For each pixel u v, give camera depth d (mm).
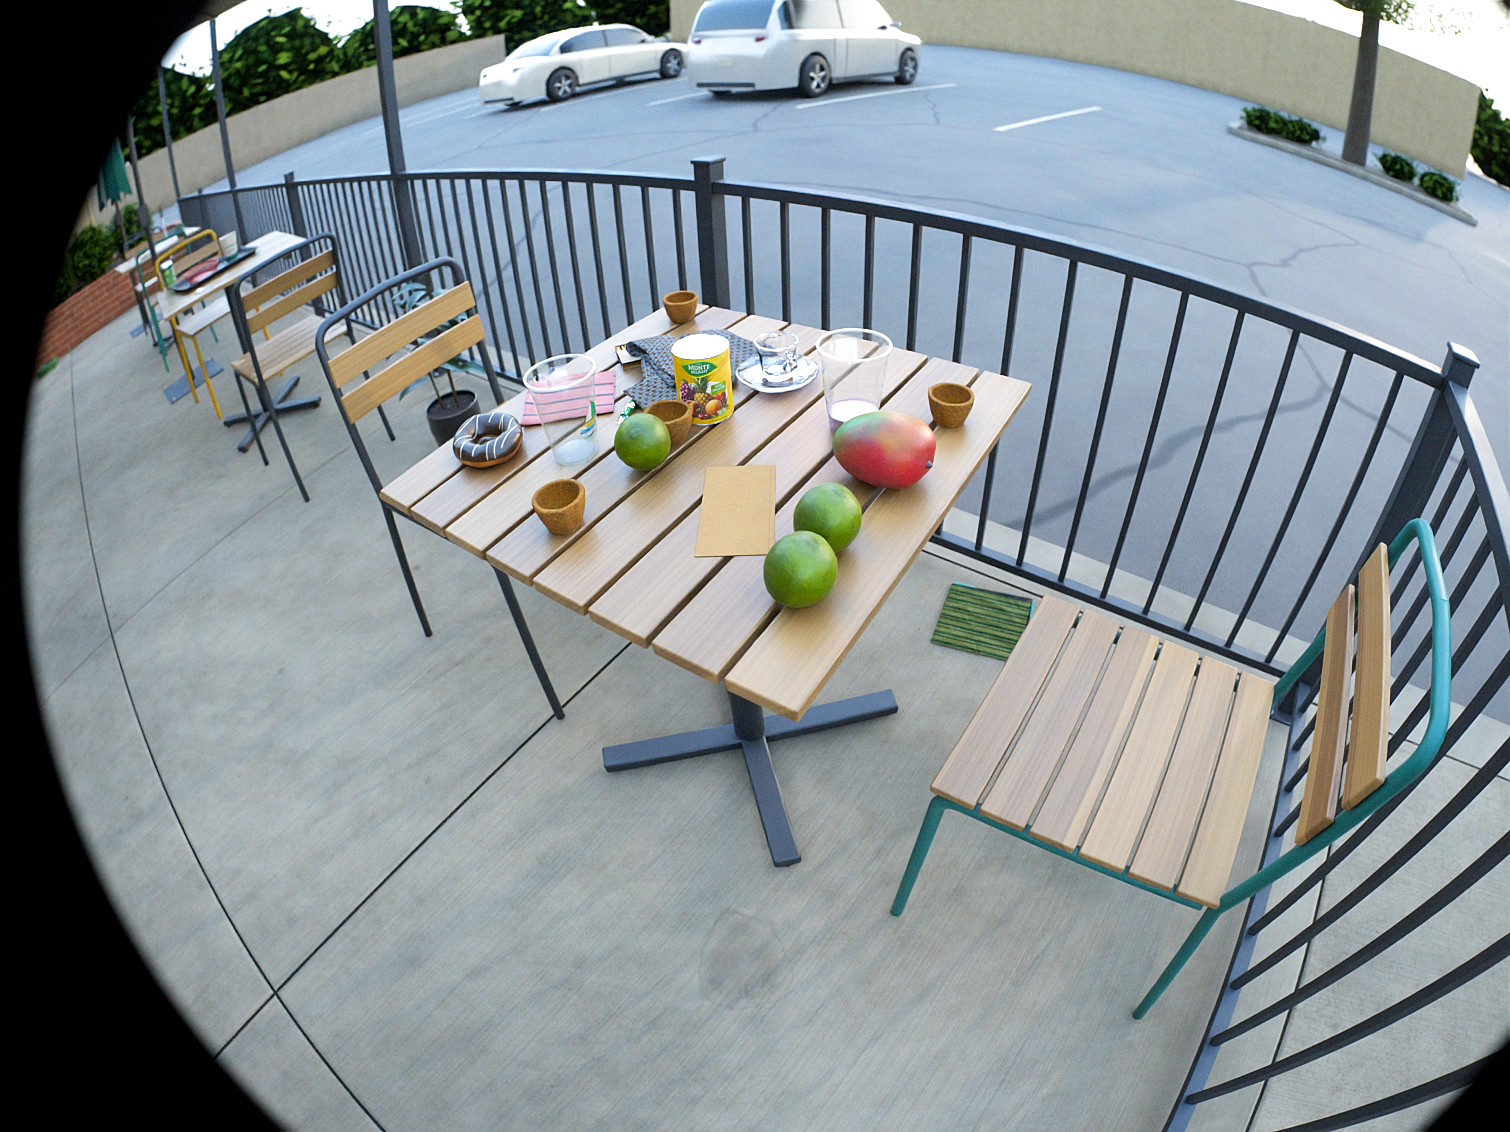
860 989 1056
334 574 1768
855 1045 975
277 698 1412
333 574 1768
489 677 1538
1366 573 788
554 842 1240
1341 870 1151
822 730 1460
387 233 2406
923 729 1484
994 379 1108
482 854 1198
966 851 1266
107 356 3510
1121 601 1610
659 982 1045
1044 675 1018
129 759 1158
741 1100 888
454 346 1417
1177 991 1013
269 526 1923
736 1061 943
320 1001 876
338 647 1563
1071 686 1002
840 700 1491
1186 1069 891
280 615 1627
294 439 2338
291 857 1099
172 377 2962
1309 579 1299
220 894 978
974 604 1757
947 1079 924
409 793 1278
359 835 1178
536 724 1451
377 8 1696
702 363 932
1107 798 859
